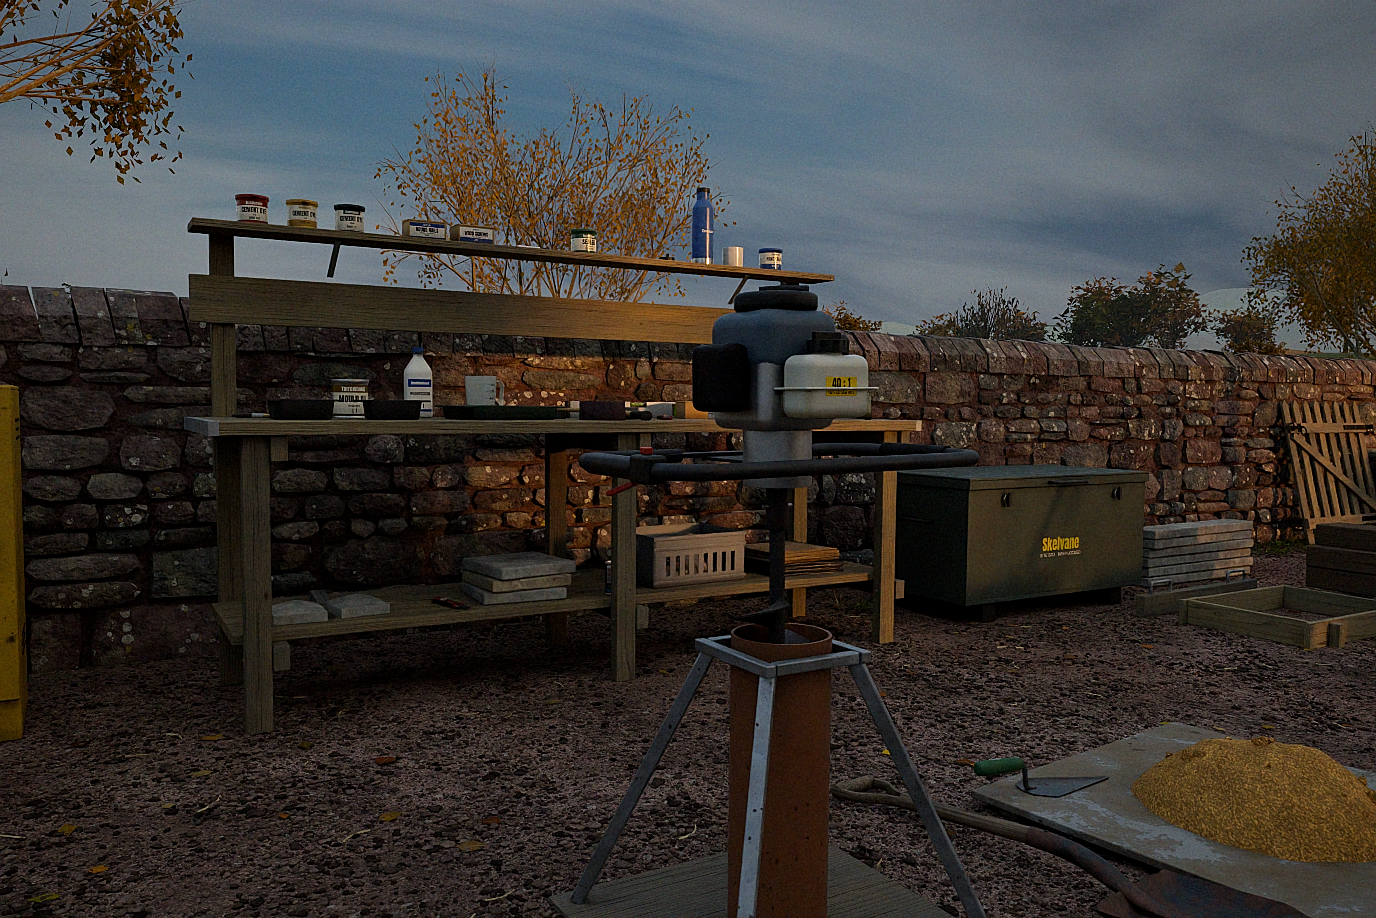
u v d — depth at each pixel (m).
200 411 3.697
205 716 2.995
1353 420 7.550
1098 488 4.682
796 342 1.643
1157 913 1.843
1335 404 7.437
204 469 3.732
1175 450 6.567
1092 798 2.331
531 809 2.337
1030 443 5.923
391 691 3.255
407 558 4.088
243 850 2.108
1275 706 3.201
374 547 4.018
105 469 3.574
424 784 2.480
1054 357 5.945
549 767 2.594
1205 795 2.191
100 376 3.534
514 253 3.645
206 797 2.381
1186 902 1.910
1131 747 2.682
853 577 3.953
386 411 3.055
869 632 4.162
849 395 1.607
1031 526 4.472
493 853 2.097
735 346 1.636
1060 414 6.002
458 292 3.682
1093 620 4.435
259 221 3.238
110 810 2.306
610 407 3.341
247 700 2.818
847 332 5.319
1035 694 3.303
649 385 4.600
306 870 2.023
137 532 3.600
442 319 3.658
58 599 3.469
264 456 2.804
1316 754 2.231
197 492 3.695
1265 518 7.047
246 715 2.820
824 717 1.720
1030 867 2.069
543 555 3.546
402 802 2.368
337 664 3.596
